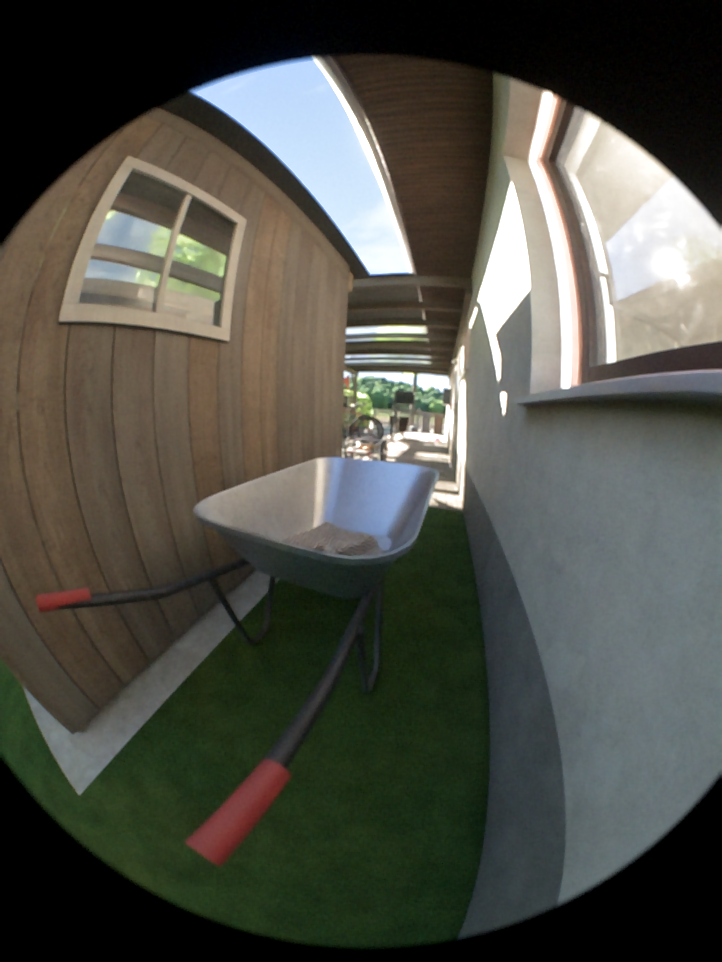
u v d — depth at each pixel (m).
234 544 0.610
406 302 2.861
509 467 0.954
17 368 0.153
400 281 2.192
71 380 0.323
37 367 0.211
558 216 0.398
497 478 1.139
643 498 0.229
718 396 0.071
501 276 0.923
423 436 9.699
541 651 0.441
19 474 0.225
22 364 0.163
